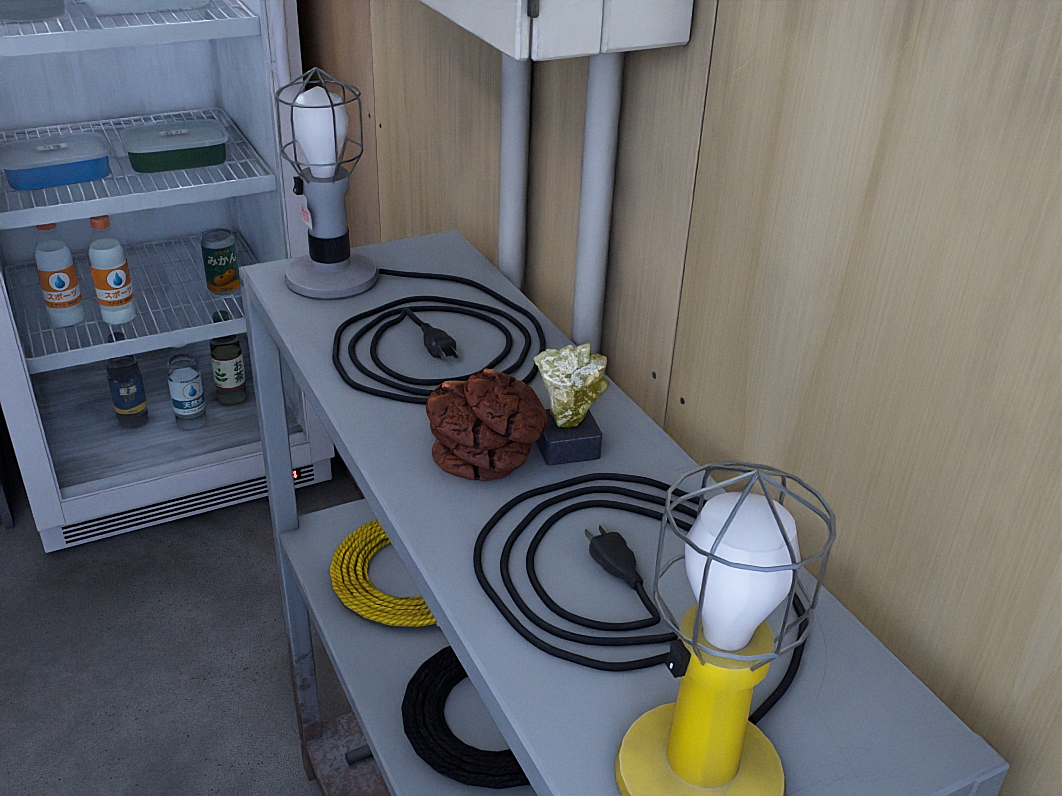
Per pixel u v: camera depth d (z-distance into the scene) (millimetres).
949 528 719
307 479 2253
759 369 874
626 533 839
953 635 739
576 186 1090
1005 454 661
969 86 624
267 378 1269
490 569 799
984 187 631
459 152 1352
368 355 1053
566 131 1083
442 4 897
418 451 922
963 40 621
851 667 728
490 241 1325
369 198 1743
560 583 789
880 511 779
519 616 759
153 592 2024
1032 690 684
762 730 681
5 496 2127
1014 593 680
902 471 748
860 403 772
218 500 2178
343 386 1005
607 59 929
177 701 1807
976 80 619
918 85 658
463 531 835
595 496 877
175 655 1893
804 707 698
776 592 528
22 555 2098
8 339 1779
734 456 937
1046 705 677
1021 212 611
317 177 1110
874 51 685
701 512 540
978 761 666
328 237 1138
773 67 776
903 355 722
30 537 2143
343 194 1118
